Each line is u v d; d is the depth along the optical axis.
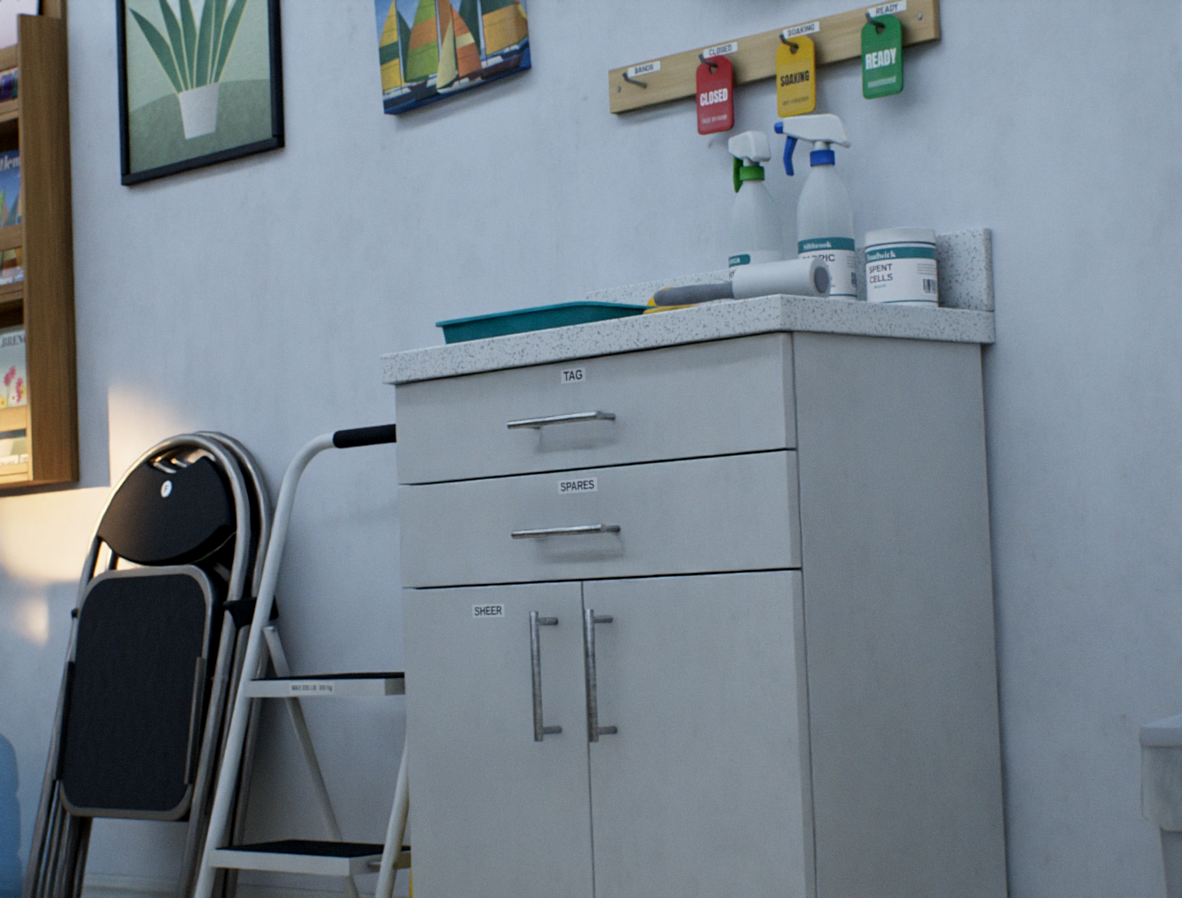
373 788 3.944
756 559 2.894
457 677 3.247
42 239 4.498
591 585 3.080
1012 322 3.111
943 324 3.056
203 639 3.986
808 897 2.840
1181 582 2.939
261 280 4.158
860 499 2.945
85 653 4.204
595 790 3.070
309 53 4.078
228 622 3.970
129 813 4.045
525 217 3.720
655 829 3.000
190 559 4.105
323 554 4.037
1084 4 3.043
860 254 3.257
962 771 3.039
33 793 4.610
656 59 3.516
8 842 4.666
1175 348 2.949
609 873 3.052
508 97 3.749
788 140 3.240
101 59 4.488
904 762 2.967
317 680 3.594
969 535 3.079
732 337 2.930
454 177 3.830
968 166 3.160
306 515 4.068
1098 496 3.020
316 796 3.806
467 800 3.231
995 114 3.132
